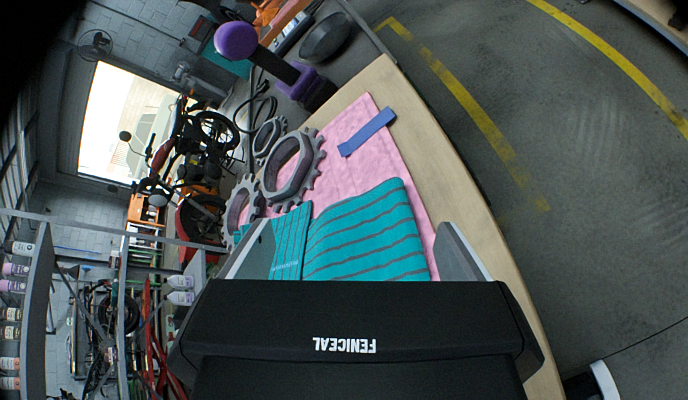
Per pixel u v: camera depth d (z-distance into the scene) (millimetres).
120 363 801
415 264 203
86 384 1813
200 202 1932
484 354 59
